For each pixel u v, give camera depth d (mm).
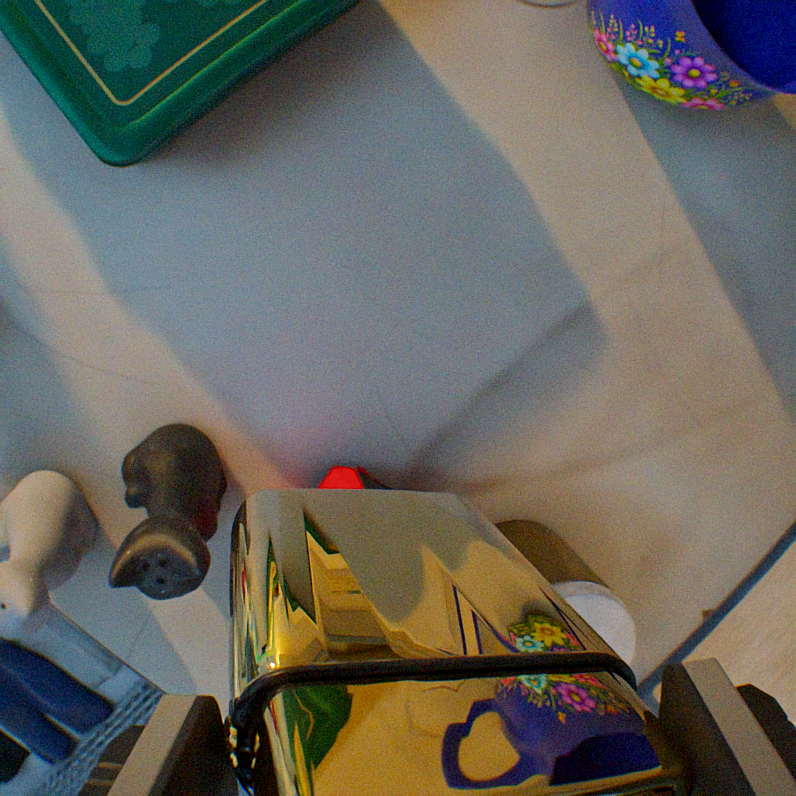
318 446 380
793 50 306
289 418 374
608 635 332
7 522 318
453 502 176
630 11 284
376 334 374
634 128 376
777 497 448
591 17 323
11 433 347
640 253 391
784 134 394
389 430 386
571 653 107
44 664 897
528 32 354
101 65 264
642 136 377
